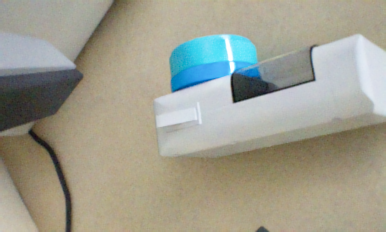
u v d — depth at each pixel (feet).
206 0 1.307
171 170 1.381
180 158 1.362
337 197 1.096
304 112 0.895
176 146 1.077
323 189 1.115
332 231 1.102
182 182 1.358
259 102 0.950
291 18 1.160
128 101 1.479
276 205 1.187
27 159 1.788
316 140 1.125
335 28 1.096
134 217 1.467
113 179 1.519
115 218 1.515
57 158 1.670
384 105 0.872
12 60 0.180
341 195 1.090
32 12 1.313
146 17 1.434
